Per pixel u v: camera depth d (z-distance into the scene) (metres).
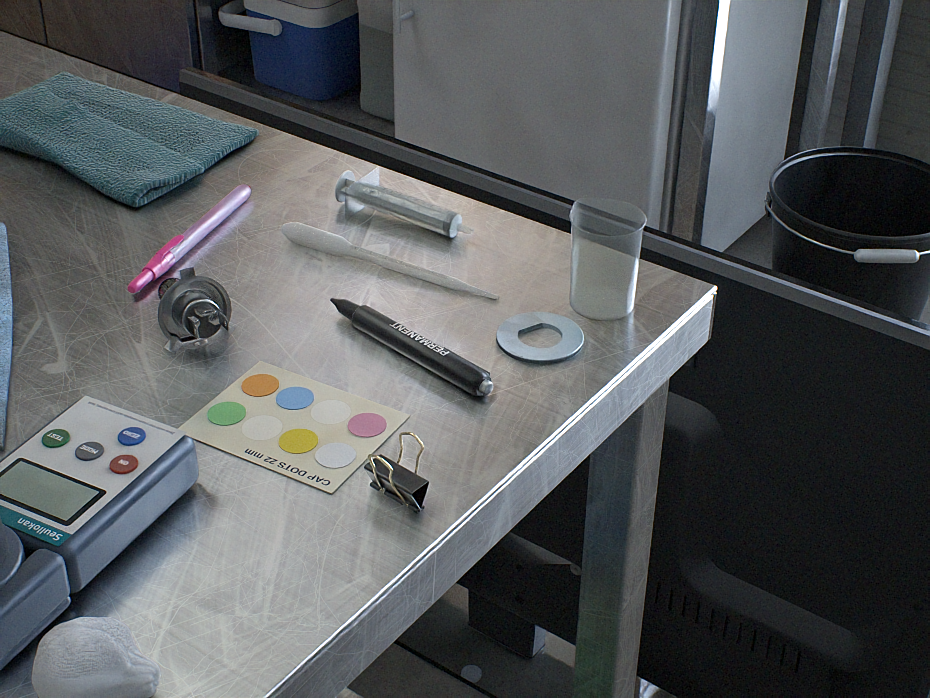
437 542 0.689
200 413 0.768
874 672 1.386
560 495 1.510
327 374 0.800
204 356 0.814
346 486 0.721
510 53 2.112
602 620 1.013
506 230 0.935
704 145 2.074
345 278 0.884
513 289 0.876
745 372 1.311
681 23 1.991
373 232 0.931
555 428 0.762
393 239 0.924
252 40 2.612
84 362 0.808
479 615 1.701
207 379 0.795
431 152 1.452
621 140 2.066
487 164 2.241
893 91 2.541
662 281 0.885
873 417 1.248
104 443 0.696
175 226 0.935
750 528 1.397
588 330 0.839
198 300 0.797
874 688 1.396
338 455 0.738
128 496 0.667
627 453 0.921
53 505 0.657
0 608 0.605
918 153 2.568
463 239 0.925
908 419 1.227
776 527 1.376
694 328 0.873
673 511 1.419
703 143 2.069
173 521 0.698
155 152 0.999
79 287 0.873
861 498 1.297
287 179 0.990
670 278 0.888
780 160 2.482
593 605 1.012
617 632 1.010
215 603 0.652
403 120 2.305
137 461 0.683
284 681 0.615
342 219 0.945
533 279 0.885
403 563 0.675
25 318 0.844
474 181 1.411
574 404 0.780
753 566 1.418
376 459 0.714
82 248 0.911
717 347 1.317
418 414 0.771
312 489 0.719
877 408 1.241
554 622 1.616
